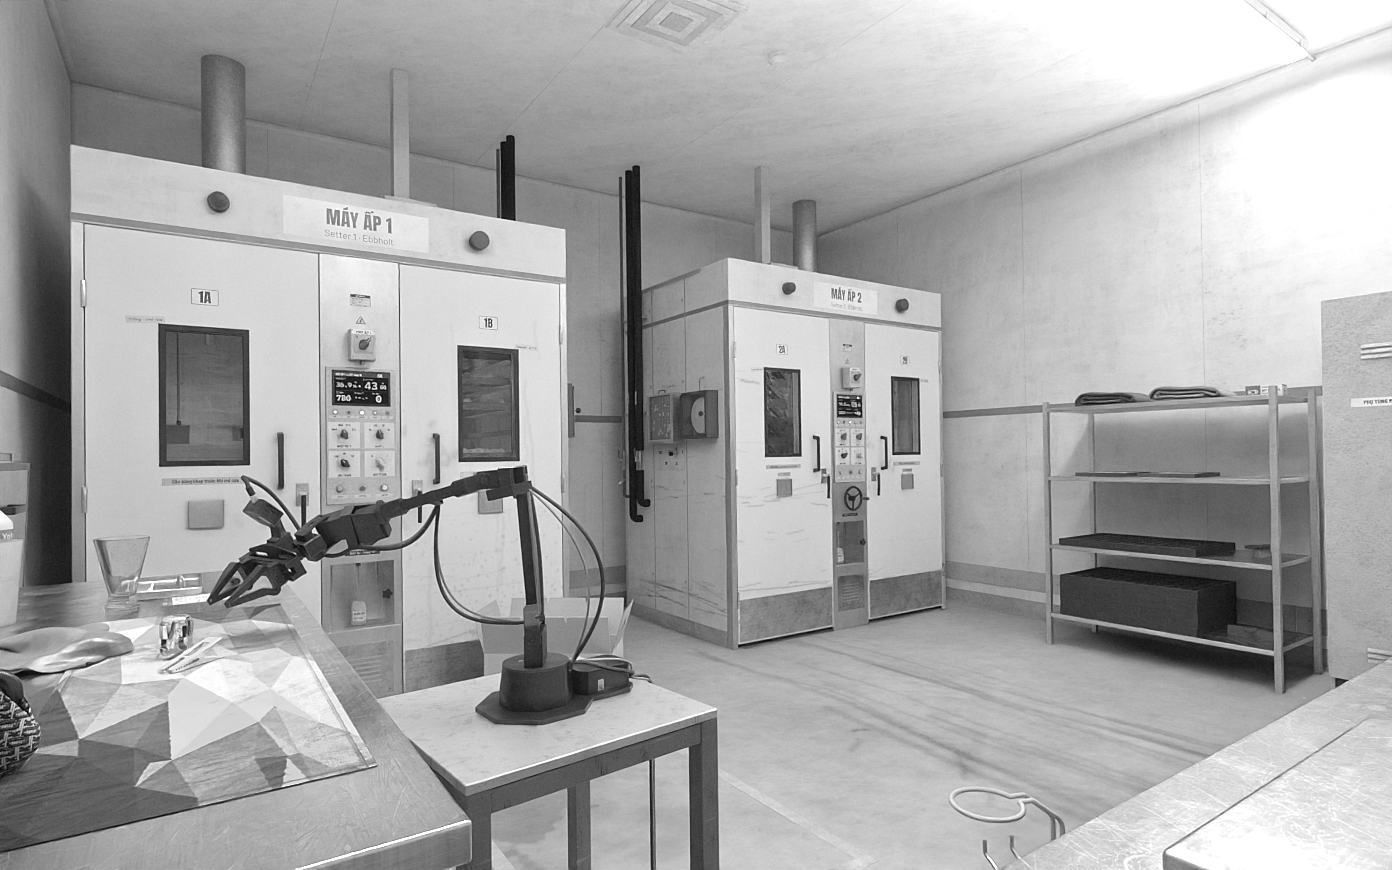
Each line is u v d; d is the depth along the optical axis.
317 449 3.301
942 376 5.987
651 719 1.299
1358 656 3.452
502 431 4.213
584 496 5.779
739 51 3.878
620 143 4.995
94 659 1.114
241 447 4.228
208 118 3.841
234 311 3.136
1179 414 4.546
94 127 4.150
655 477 5.326
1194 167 4.473
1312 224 4.002
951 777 2.734
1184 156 4.518
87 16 3.504
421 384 3.556
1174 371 4.569
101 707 0.904
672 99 4.389
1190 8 3.555
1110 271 4.886
